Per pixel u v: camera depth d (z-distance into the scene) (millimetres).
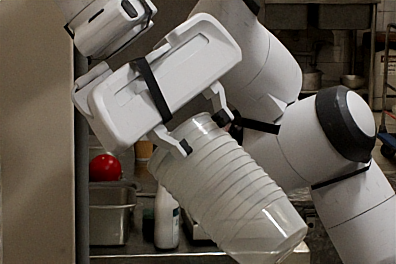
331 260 4891
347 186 1540
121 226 2488
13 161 1541
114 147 1194
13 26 1502
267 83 1471
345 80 8343
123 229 2492
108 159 2904
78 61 1663
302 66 8816
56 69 1521
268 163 1493
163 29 3554
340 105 1452
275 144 1486
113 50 1226
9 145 1535
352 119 1449
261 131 1507
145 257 2455
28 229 1564
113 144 1192
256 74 1454
